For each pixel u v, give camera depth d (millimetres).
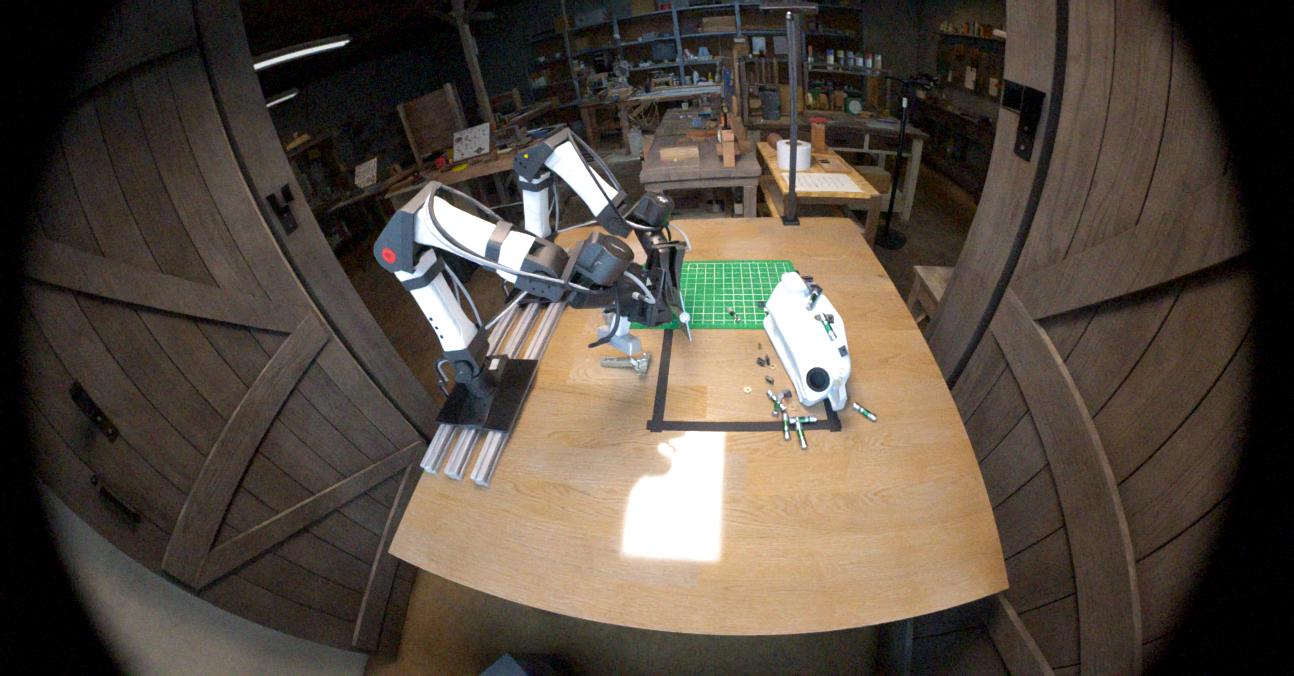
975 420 601
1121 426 184
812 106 2560
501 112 6113
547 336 905
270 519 591
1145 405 144
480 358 669
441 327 606
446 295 586
